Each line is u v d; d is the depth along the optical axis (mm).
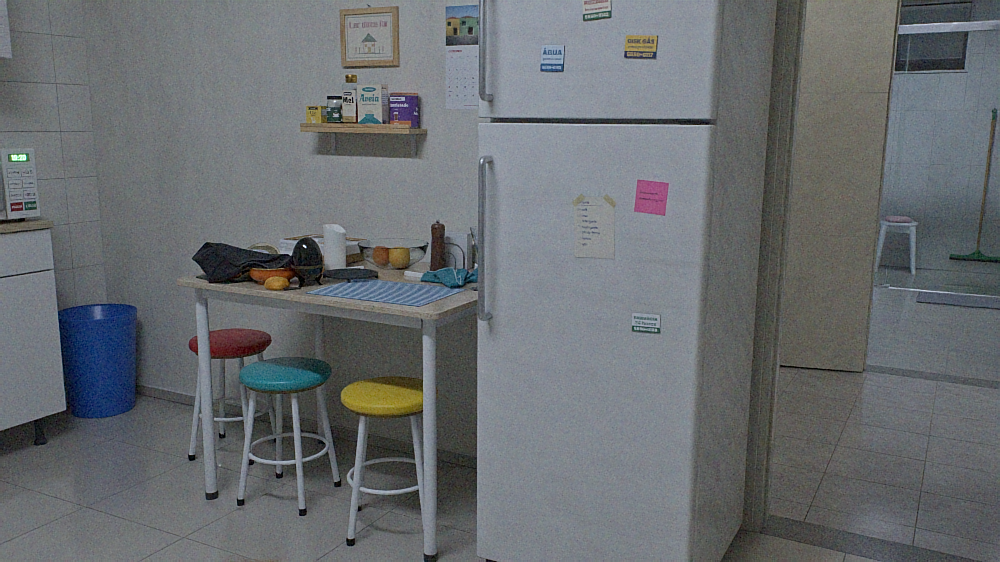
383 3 3095
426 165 3119
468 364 3172
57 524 2784
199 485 3072
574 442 2232
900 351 4914
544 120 2195
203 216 3689
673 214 2010
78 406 3734
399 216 3211
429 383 2445
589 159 2087
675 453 2104
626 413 2149
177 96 3647
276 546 2641
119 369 3747
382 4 3098
